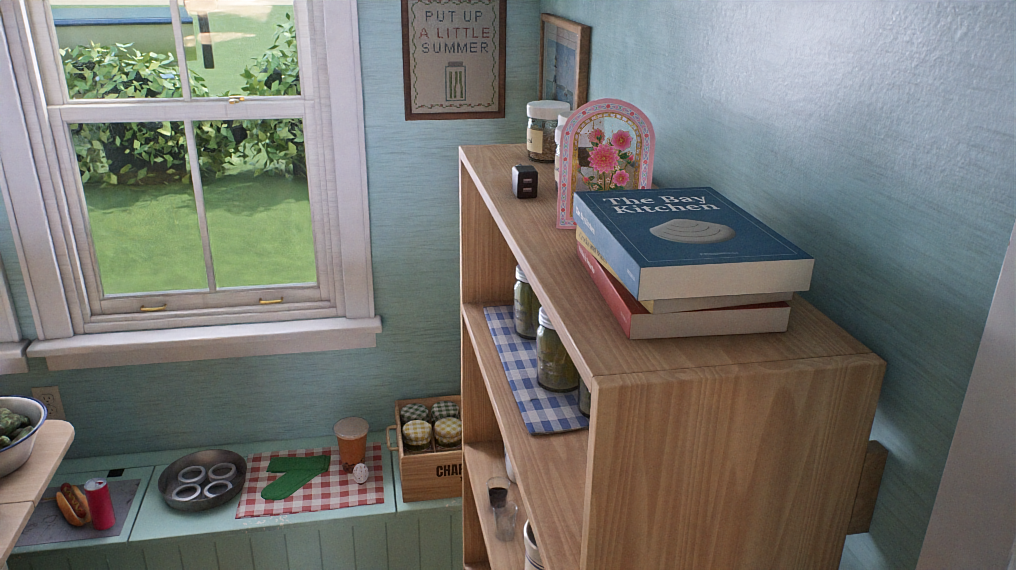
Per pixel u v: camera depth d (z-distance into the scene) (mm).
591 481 705
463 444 1715
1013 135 591
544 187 1221
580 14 1676
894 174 725
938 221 673
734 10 1006
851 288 799
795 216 894
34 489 1695
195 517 2062
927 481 706
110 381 2223
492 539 1439
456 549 2224
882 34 729
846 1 779
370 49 1999
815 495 760
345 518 2073
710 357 716
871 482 767
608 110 975
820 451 739
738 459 724
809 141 858
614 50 1474
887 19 721
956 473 648
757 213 980
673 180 1235
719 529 754
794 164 890
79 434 2269
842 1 785
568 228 1040
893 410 746
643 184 1008
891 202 731
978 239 631
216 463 2271
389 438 2202
